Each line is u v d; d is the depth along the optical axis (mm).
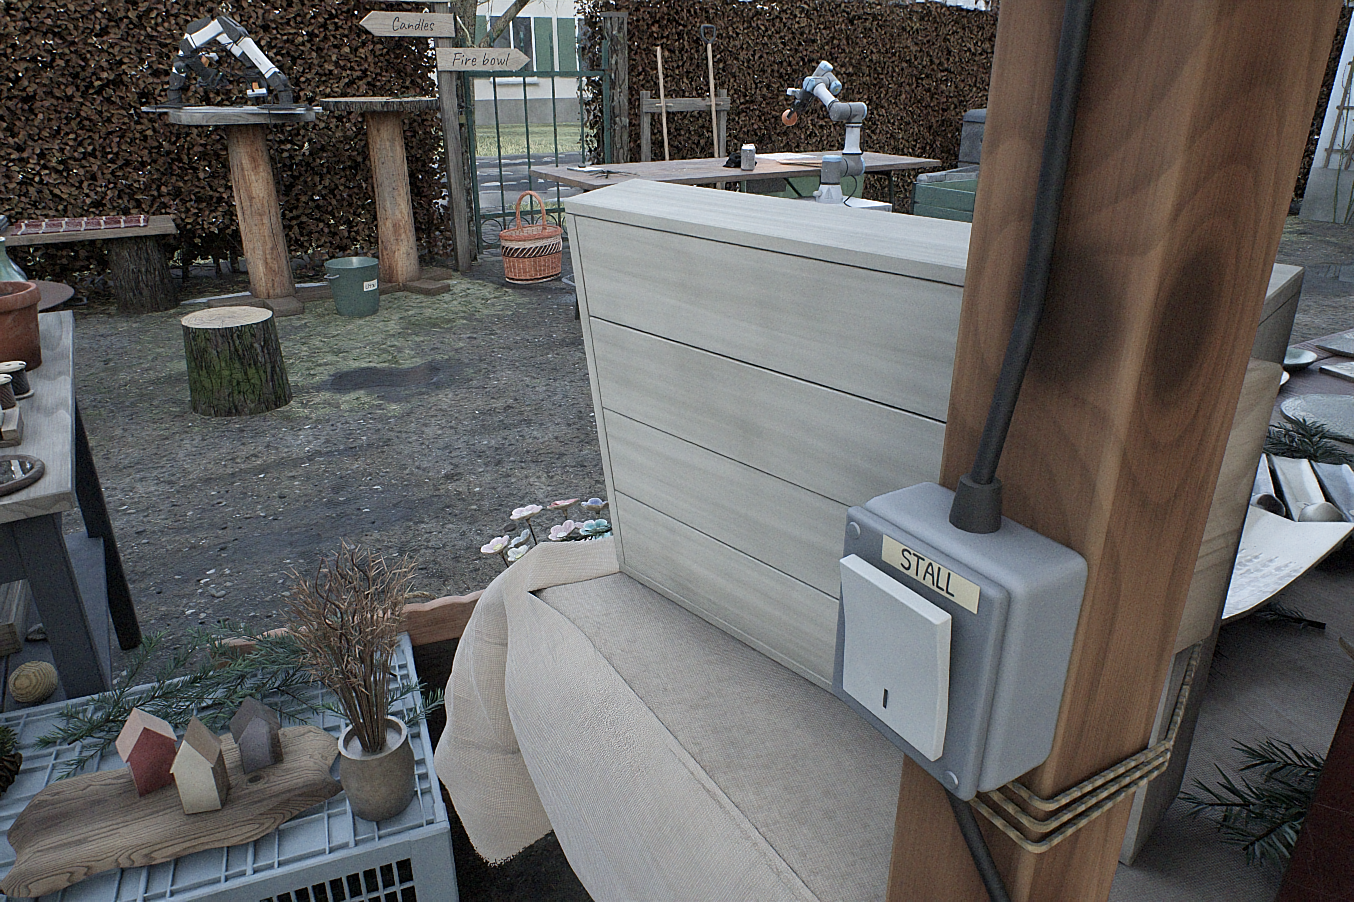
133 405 3537
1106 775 329
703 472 645
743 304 548
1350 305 5009
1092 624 295
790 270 510
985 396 304
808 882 493
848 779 562
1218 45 227
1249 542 741
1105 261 257
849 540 313
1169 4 228
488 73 5695
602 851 669
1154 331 256
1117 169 248
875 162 4620
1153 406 269
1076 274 265
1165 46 231
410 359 4086
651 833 599
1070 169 260
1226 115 239
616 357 667
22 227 4522
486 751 857
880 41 7200
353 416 3430
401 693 1171
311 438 3229
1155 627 319
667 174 4123
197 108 4455
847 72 7134
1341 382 1259
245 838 953
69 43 4747
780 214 545
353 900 977
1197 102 231
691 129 6607
